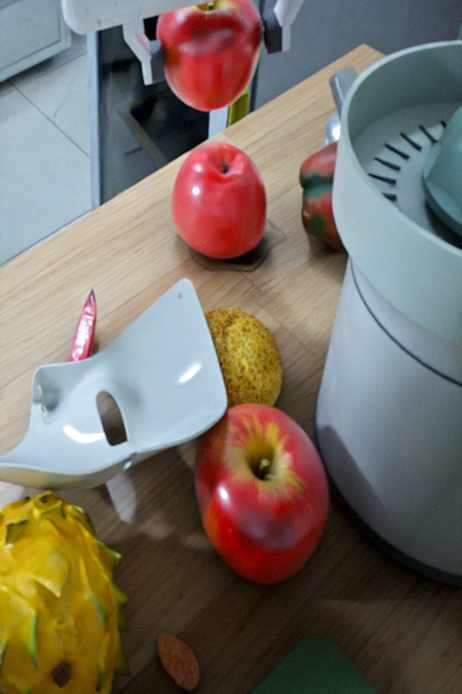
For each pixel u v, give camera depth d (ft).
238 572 1.356
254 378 1.603
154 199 2.199
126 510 1.537
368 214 1.149
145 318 1.715
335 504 1.504
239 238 1.904
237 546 1.305
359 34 3.516
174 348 1.666
